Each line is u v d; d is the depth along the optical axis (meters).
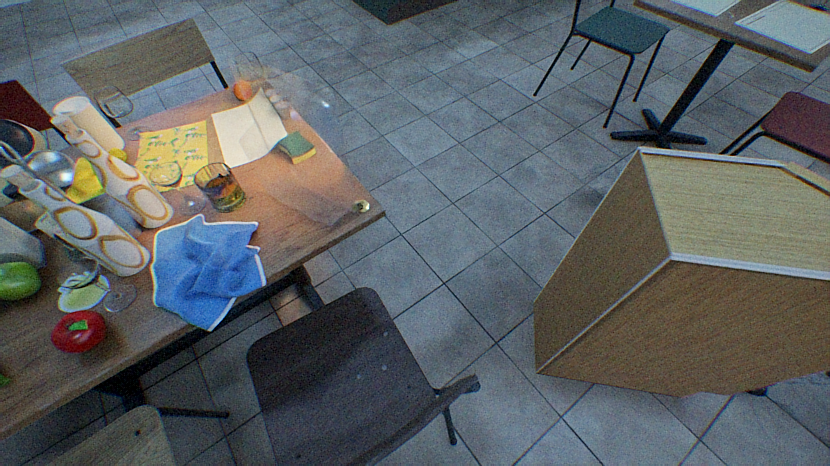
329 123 2.223
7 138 0.816
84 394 1.323
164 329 0.695
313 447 0.830
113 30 2.938
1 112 1.140
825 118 1.508
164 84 2.482
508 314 1.491
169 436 1.242
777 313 0.720
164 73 1.377
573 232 1.730
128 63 1.288
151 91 2.435
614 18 2.038
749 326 0.783
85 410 1.291
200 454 1.211
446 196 1.871
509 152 2.059
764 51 1.299
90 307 0.719
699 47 2.714
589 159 2.021
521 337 1.434
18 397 0.626
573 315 1.054
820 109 1.544
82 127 0.896
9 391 0.632
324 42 2.799
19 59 2.687
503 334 1.442
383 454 0.530
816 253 0.646
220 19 3.035
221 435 1.242
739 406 1.283
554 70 2.547
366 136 2.149
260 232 0.828
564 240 1.704
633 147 2.076
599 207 0.970
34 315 0.714
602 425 1.251
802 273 0.614
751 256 0.643
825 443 1.215
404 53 2.698
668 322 0.830
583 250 1.043
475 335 1.440
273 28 2.937
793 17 1.413
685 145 2.082
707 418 1.262
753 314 0.739
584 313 0.977
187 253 0.792
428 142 2.114
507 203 1.838
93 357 0.665
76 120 0.879
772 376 0.993
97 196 0.860
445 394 0.655
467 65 2.593
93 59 1.214
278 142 0.966
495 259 1.646
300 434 0.846
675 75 2.499
